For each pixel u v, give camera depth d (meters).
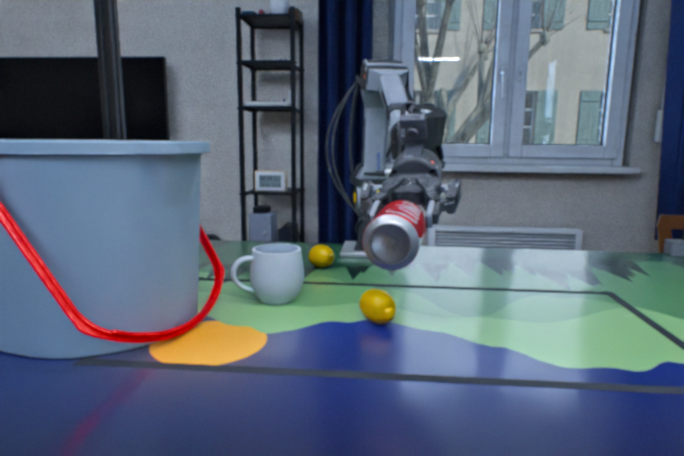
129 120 2.462
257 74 2.491
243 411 0.493
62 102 2.473
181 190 0.646
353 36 2.111
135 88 2.431
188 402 0.509
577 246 2.420
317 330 0.705
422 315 0.770
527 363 0.607
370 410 0.498
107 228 0.584
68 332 0.596
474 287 0.919
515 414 0.493
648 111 2.378
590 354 0.635
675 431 0.467
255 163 2.477
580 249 2.422
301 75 2.382
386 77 0.966
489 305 0.820
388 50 2.505
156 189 0.613
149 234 0.617
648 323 0.745
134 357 0.612
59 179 0.555
